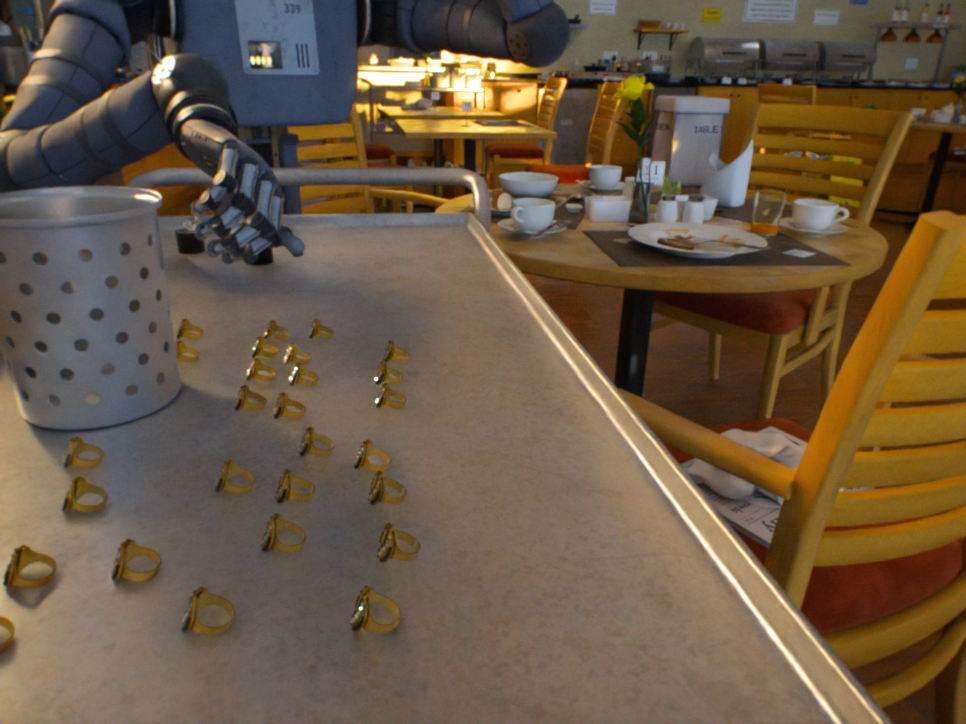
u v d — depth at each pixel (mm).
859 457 731
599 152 4318
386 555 335
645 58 7694
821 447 709
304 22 1137
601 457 434
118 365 445
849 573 909
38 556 329
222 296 708
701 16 7649
